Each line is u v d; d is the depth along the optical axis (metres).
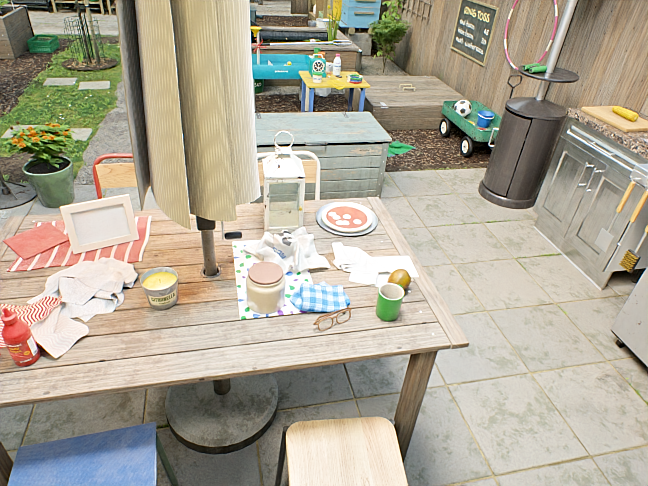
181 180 1.170
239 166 1.270
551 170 3.085
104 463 1.262
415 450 1.888
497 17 4.524
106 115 4.652
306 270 1.625
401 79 5.494
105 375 1.212
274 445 1.867
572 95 3.653
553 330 2.519
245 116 1.218
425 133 4.815
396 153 4.308
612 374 2.288
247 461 1.805
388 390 2.124
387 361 2.264
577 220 2.891
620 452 1.944
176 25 1.023
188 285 1.524
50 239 1.669
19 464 1.245
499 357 2.332
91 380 1.197
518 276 2.896
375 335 1.393
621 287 2.872
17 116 4.442
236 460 1.805
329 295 1.476
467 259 3.011
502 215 3.513
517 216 3.515
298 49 5.590
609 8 3.260
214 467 1.777
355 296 1.532
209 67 1.070
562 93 3.756
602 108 2.829
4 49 5.934
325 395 2.079
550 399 2.145
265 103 5.261
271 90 5.664
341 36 6.251
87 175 3.608
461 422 2.010
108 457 1.276
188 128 1.143
